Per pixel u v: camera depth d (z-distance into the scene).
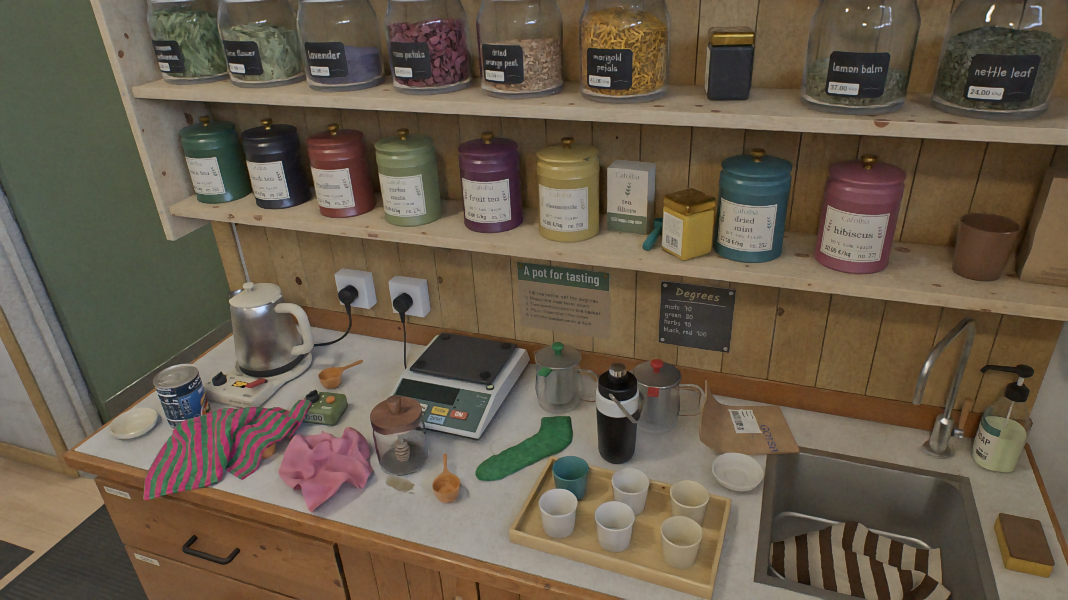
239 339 1.585
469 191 1.320
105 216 2.594
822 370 1.411
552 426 1.439
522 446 1.388
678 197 1.184
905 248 1.216
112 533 2.432
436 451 1.398
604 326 1.538
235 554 1.401
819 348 1.391
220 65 1.439
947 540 1.268
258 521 1.356
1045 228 1.047
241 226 1.772
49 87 2.341
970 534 1.163
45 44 2.309
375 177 1.562
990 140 0.953
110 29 1.372
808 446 1.368
